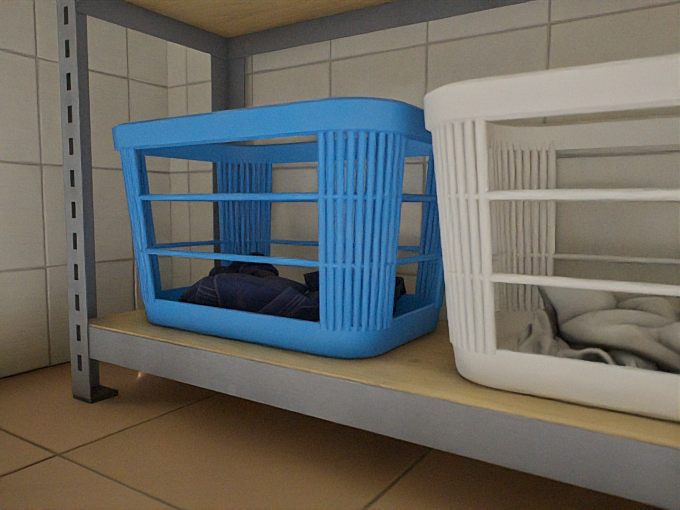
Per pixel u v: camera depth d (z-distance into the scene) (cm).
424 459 53.6
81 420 62.6
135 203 63.9
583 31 61.4
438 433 42.4
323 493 47.0
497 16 66.4
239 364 53.5
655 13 57.5
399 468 51.6
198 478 49.5
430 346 57.4
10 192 77.2
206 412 65.4
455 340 46.1
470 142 41.1
